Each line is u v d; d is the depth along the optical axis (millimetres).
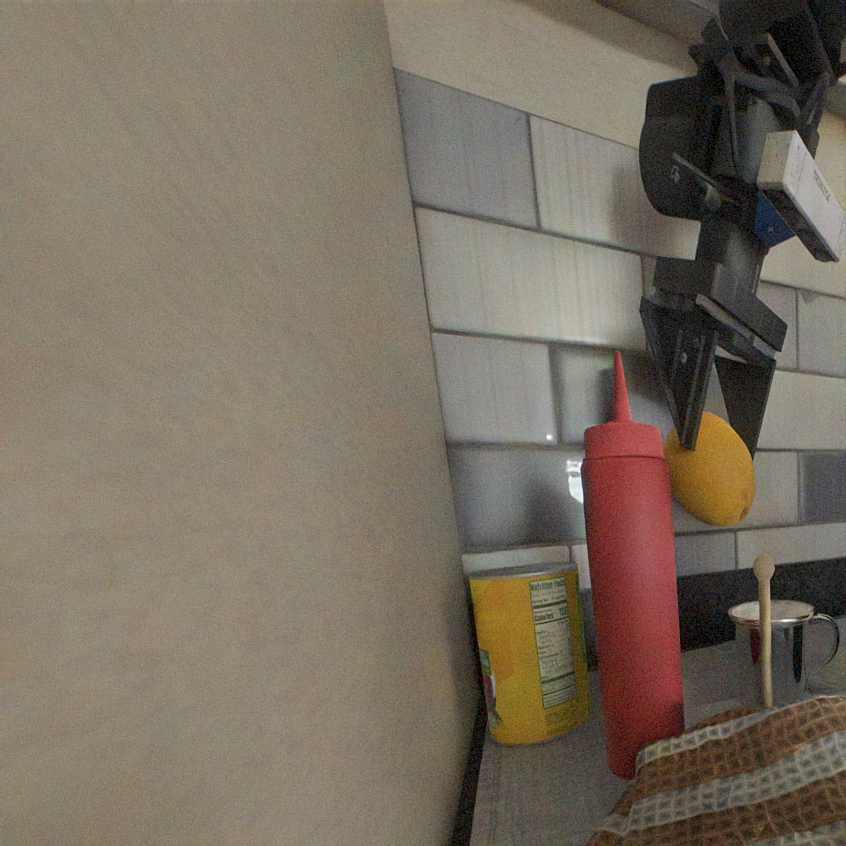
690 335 338
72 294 59
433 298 380
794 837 178
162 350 74
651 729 262
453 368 393
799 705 237
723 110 327
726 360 415
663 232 462
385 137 288
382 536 182
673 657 268
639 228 451
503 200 394
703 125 341
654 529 249
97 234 64
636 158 441
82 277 61
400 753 173
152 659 65
